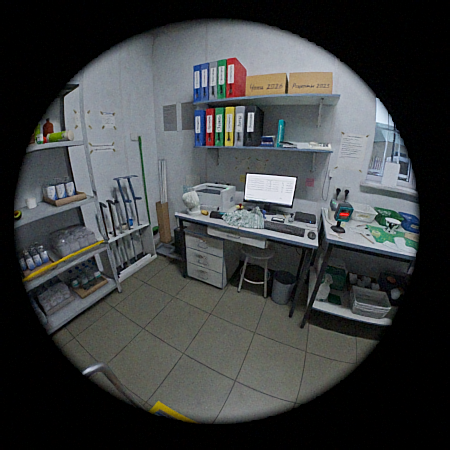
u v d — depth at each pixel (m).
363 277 1.429
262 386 0.965
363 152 1.300
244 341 1.265
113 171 1.799
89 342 1.169
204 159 2.001
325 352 1.141
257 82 1.272
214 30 1.444
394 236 1.025
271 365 1.090
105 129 1.614
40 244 1.284
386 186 1.257
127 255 1.979
